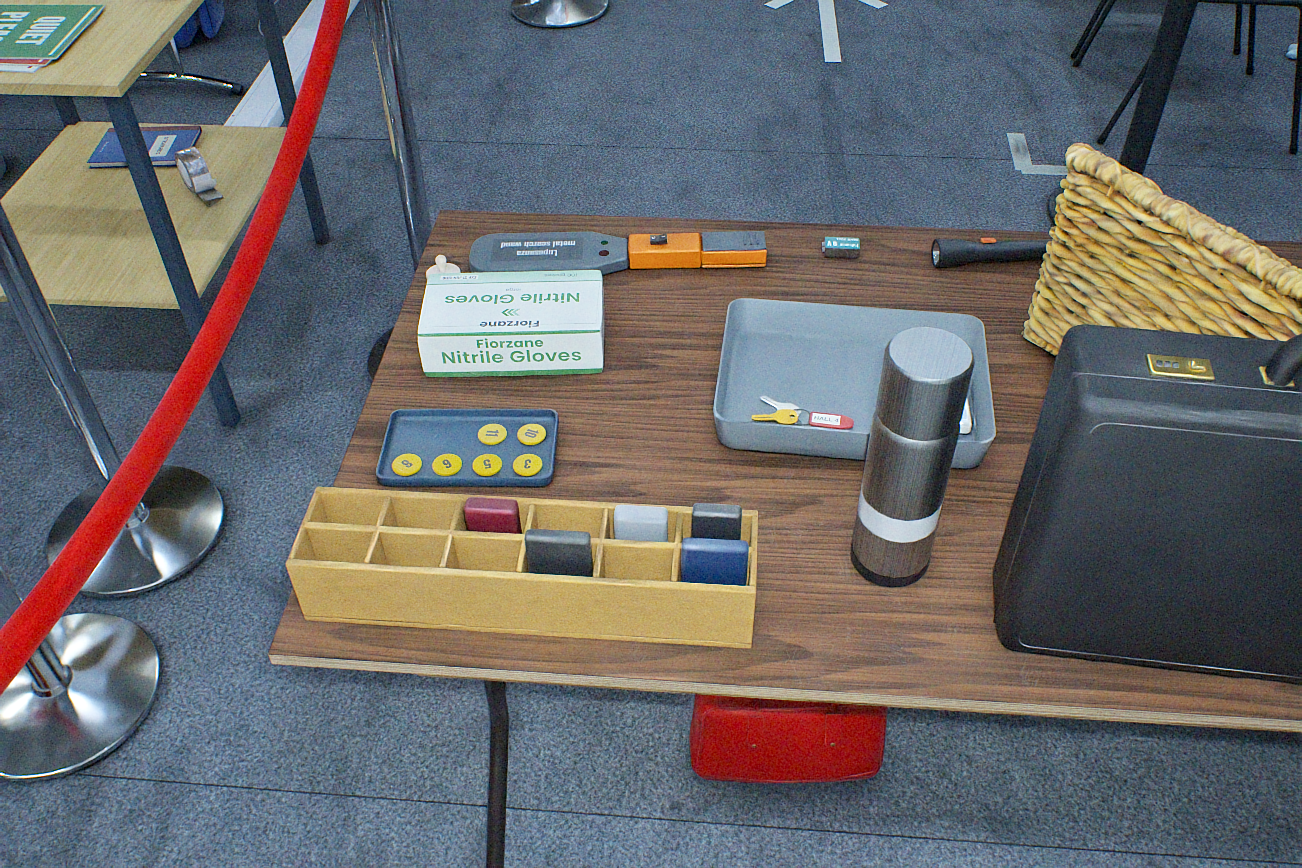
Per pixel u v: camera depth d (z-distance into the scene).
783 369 1.368
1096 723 1.884
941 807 1.781
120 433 2.417
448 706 1.926
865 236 1.570
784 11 3.857
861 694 1.049
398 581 1.058
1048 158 3.157
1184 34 2.576
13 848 1.753
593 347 1.342
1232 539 0.929
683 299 1.474
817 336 1.406
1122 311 1.259
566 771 1.836
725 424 1.242
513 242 1.535
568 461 1.267
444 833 1.762
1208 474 0.886
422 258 1.548
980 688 1.049
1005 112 3.344
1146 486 0.904
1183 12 2.538
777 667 1.068
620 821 1.773
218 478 2.317
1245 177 3.075
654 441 1.287
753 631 1.098
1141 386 0.871
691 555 1.027
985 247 1.502
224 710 1.926
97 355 2.604
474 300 1.371
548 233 1.549
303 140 1.661
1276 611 0.978
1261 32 3.701
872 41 3.686
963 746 1.857
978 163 3.142
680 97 3.435
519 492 1.234
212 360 1.402
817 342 1.403
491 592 1.058
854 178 3.096
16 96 3.508
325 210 3.020
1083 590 0.998
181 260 2.149
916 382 0.952
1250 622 0.993
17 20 2.047
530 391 1.351
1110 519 0.935
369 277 2.803
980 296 1.470
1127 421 0.862
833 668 1.067
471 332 1.328
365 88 3.506
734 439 1.258
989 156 3.168
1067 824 1.758
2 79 1.902
